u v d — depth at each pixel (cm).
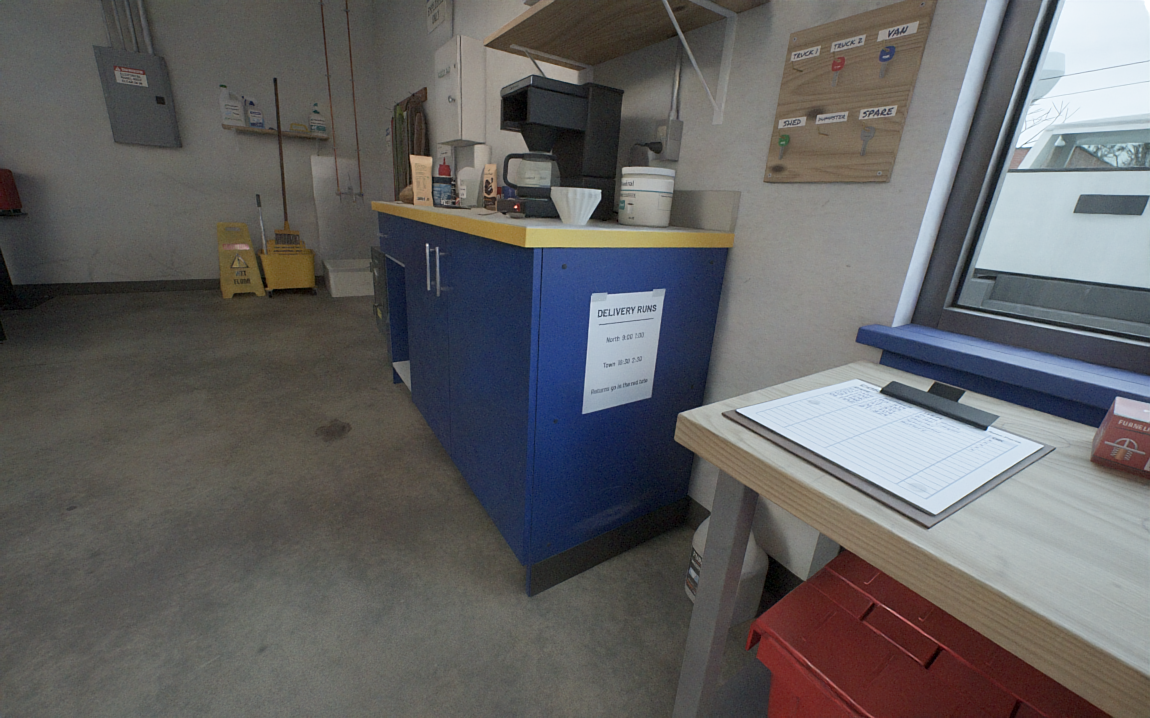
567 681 90.8
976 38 70.9
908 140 79.9
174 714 80.9
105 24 316.0
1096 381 60.9
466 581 112.9
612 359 101.7
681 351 114.8
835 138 88.5
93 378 210.7
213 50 353.6
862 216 87.5
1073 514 40.4
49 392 194.8
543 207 120.0
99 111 329.8
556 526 107.7
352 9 394.3
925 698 54.2
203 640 94.2
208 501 135.1
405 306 218.1
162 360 236.6
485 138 229.5
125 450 157.4
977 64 73.7
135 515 127.6
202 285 391.5
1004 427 57.4
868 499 40.6
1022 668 58.8
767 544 114.9
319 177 415.8
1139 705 26.2
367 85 416.5
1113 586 32.3
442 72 230.1
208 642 93.9
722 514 57.7
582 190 93.9
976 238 83.2
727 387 119.7
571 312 91.6
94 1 313.8
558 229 83.5
